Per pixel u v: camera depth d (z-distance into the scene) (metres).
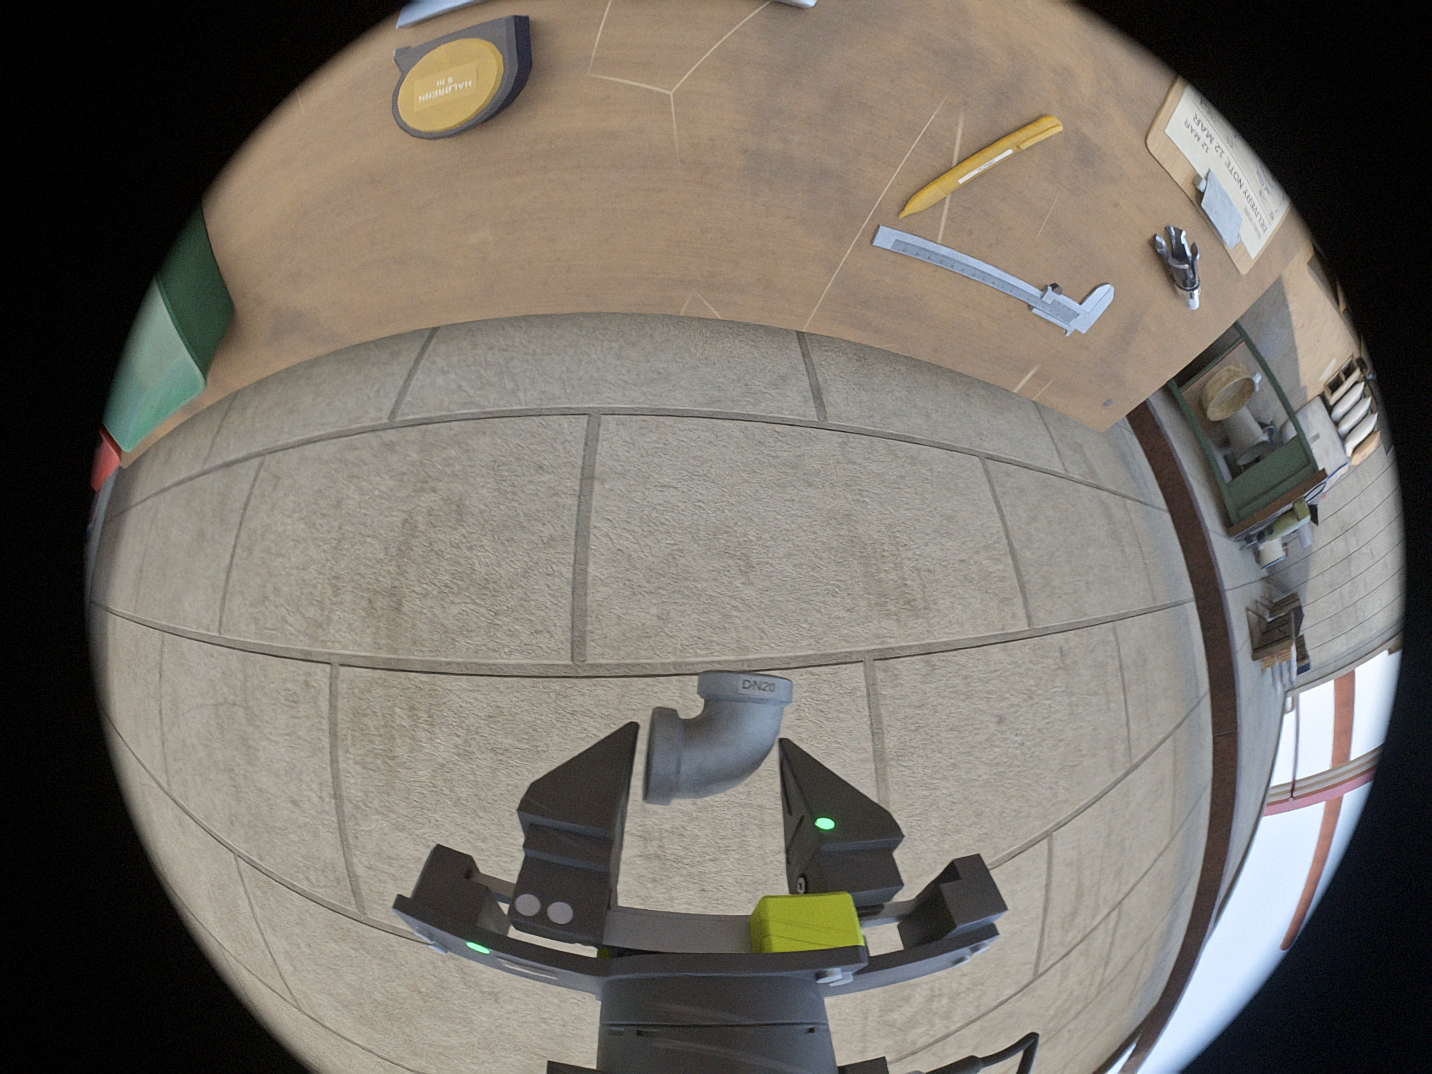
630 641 0.264
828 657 0.292
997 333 0.270
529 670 0.241
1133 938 0.245
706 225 0.190
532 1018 0.143
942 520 0.364
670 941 0.069
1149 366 0.260
